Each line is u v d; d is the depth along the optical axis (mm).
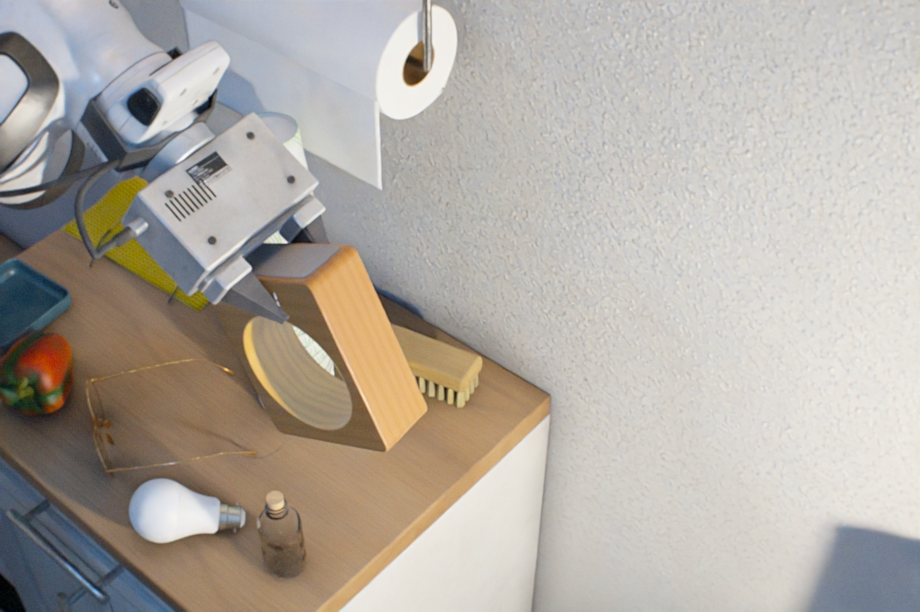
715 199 1000
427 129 1194
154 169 860
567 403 1286
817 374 1028
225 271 847
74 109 849
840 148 890
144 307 1381
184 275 853
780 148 928
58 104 842
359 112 1025
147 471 1210
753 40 890
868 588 1128
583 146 1067
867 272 935
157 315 1372
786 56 878
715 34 910
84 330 1353
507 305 1262
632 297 1131
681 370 1141
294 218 894
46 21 835
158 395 1284
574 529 1408
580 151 1073
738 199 983
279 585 1117
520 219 1176
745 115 933
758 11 873
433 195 1244
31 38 836
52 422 1254
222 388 1293
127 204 1509
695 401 1151
